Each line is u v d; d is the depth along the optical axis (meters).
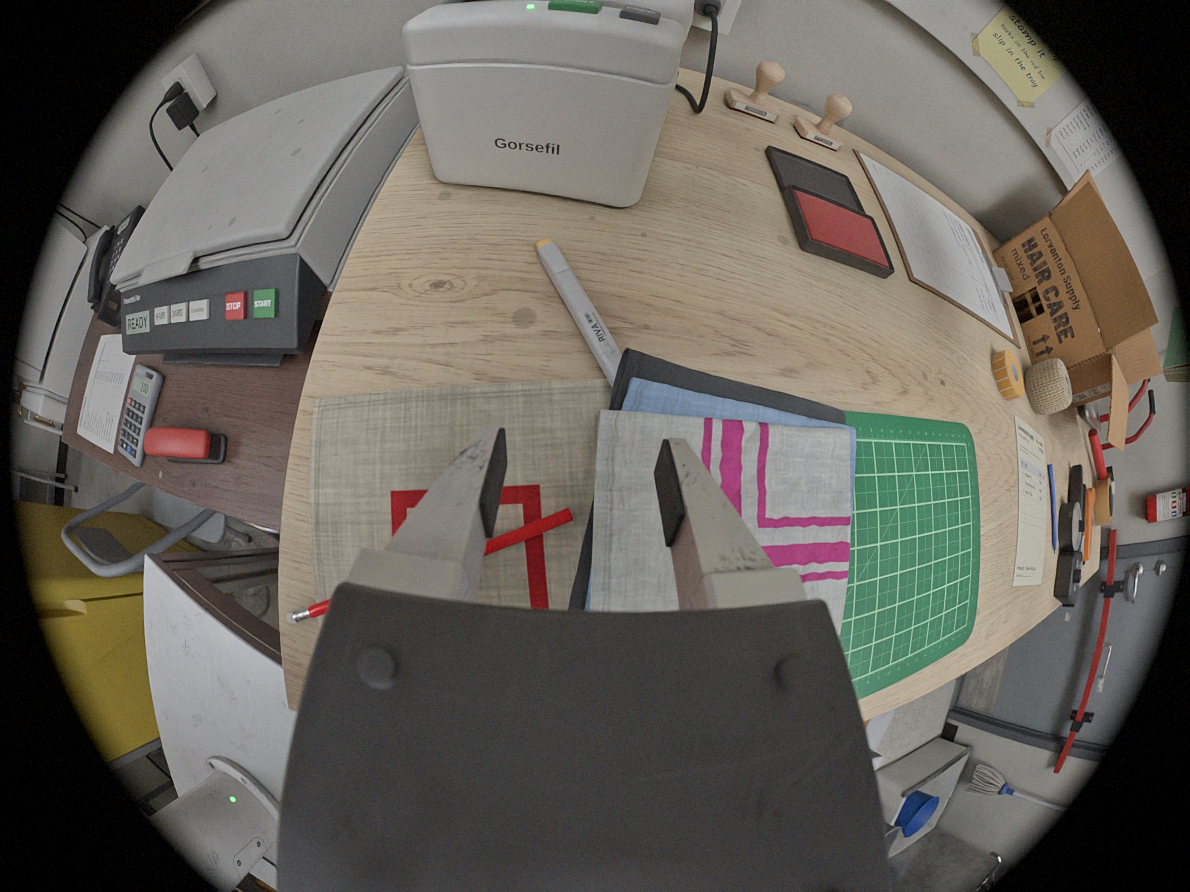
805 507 0.203
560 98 0.153
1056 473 0.298
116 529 0.522
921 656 0.208
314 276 0.251
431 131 0.176
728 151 0.281
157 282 0.192
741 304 0.243
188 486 0.282
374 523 0.184
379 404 0.197
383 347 0.204
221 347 0.235
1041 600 0.250
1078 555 0.240
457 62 0.128
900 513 0.227
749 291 0.246
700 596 0.081
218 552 0.294
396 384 0.201
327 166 0.216
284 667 0.155
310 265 0.242
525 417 0.207
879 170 0.326
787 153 0.288
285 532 0.174
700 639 0.052
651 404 0.201
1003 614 0.233
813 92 0.314
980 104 0.188
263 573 0.363
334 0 0.152
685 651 0.050
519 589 0.189
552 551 0.195
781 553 0.196
